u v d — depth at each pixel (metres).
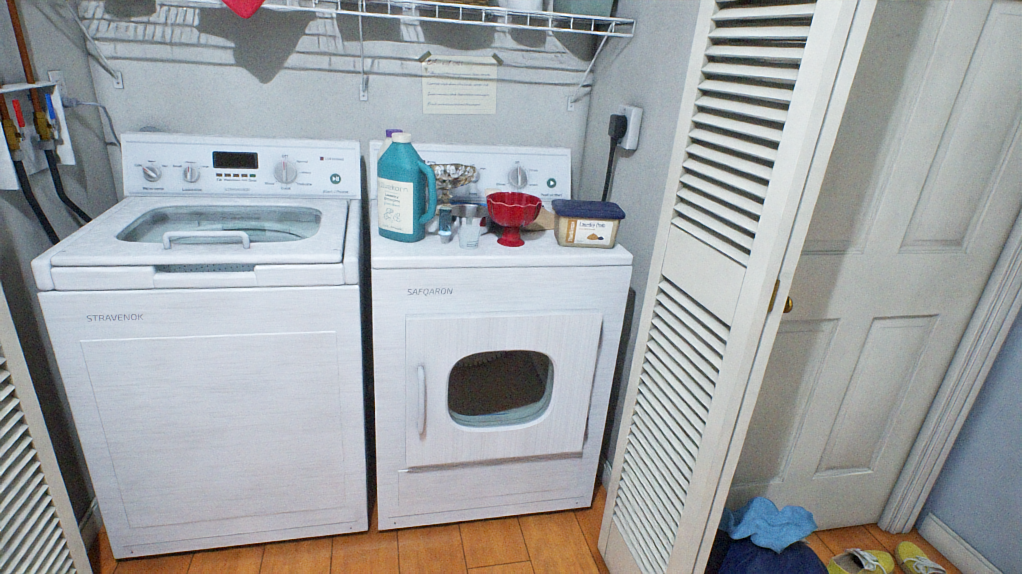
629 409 1.477
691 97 1.158
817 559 1.449
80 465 1.595
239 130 1.860
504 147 1.898
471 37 1.891
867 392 1.624
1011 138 1.366
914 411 1.699
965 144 1.339
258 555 1.626
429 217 1.432
